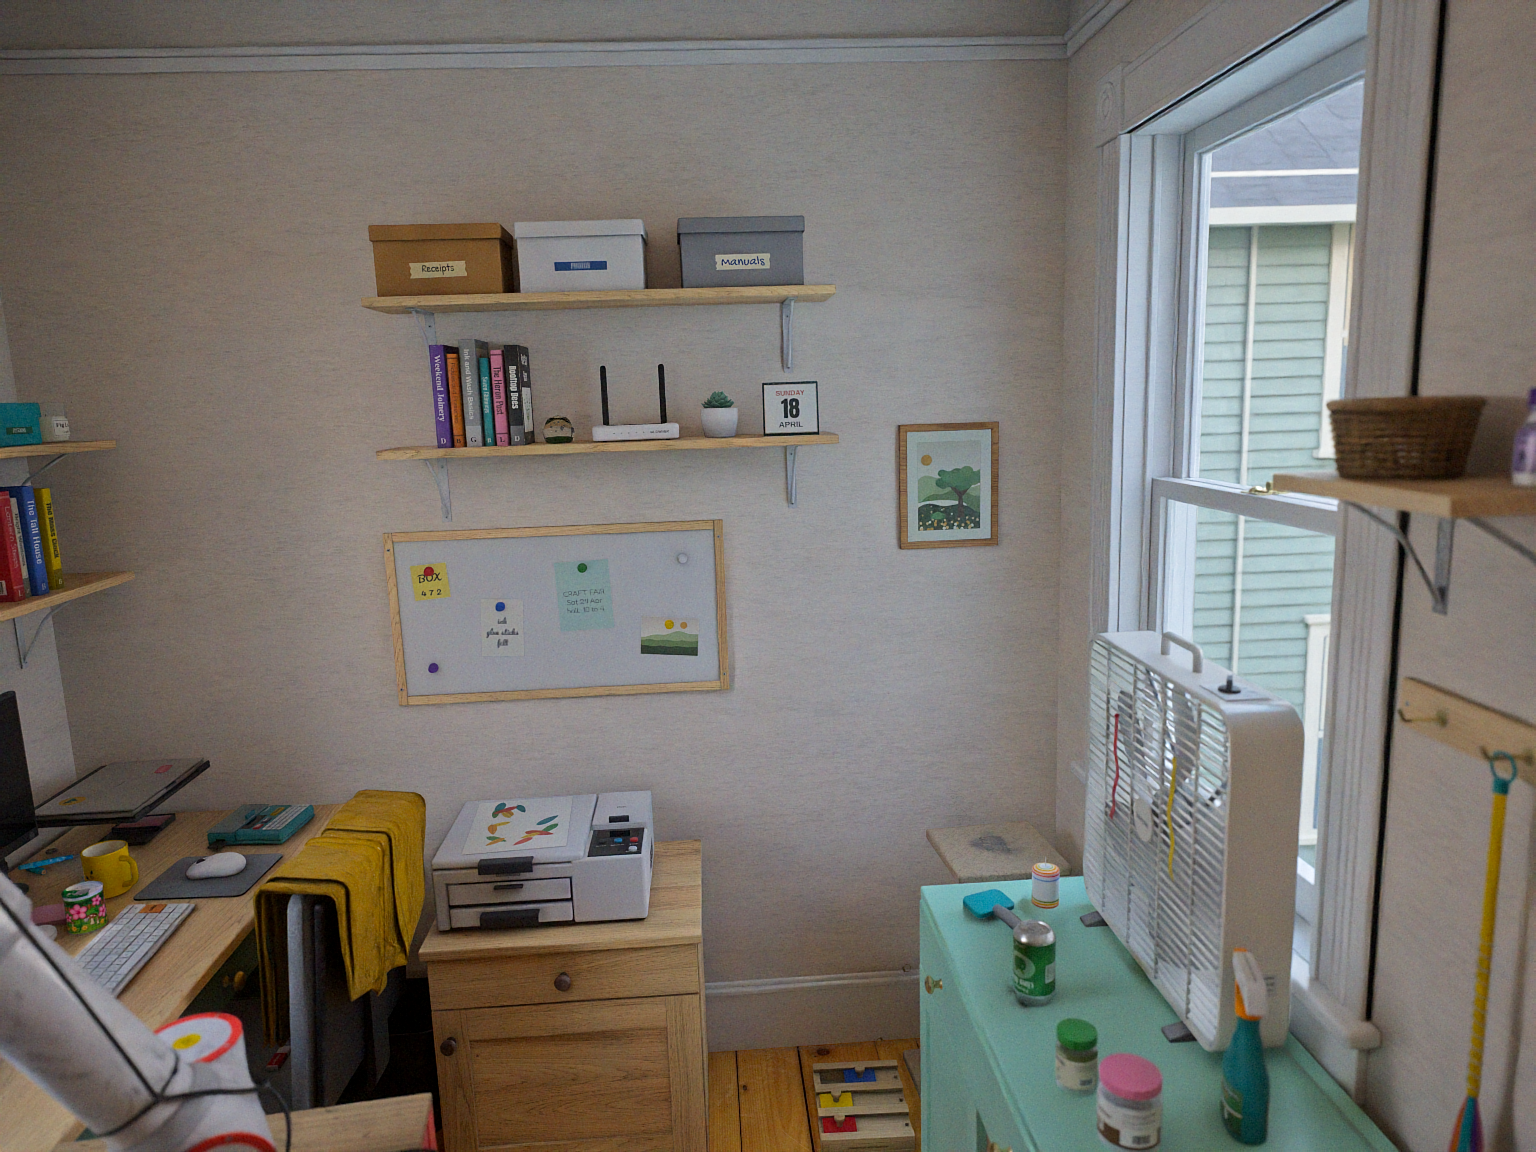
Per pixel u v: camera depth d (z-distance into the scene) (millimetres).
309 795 2539
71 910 1916
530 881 2154
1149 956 1687
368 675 2497
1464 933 1221
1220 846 1429
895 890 2681
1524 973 1133
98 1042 1001
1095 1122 1383
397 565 2447
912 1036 2736
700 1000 2193
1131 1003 1644
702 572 2496
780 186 2366
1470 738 1175
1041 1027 1590
